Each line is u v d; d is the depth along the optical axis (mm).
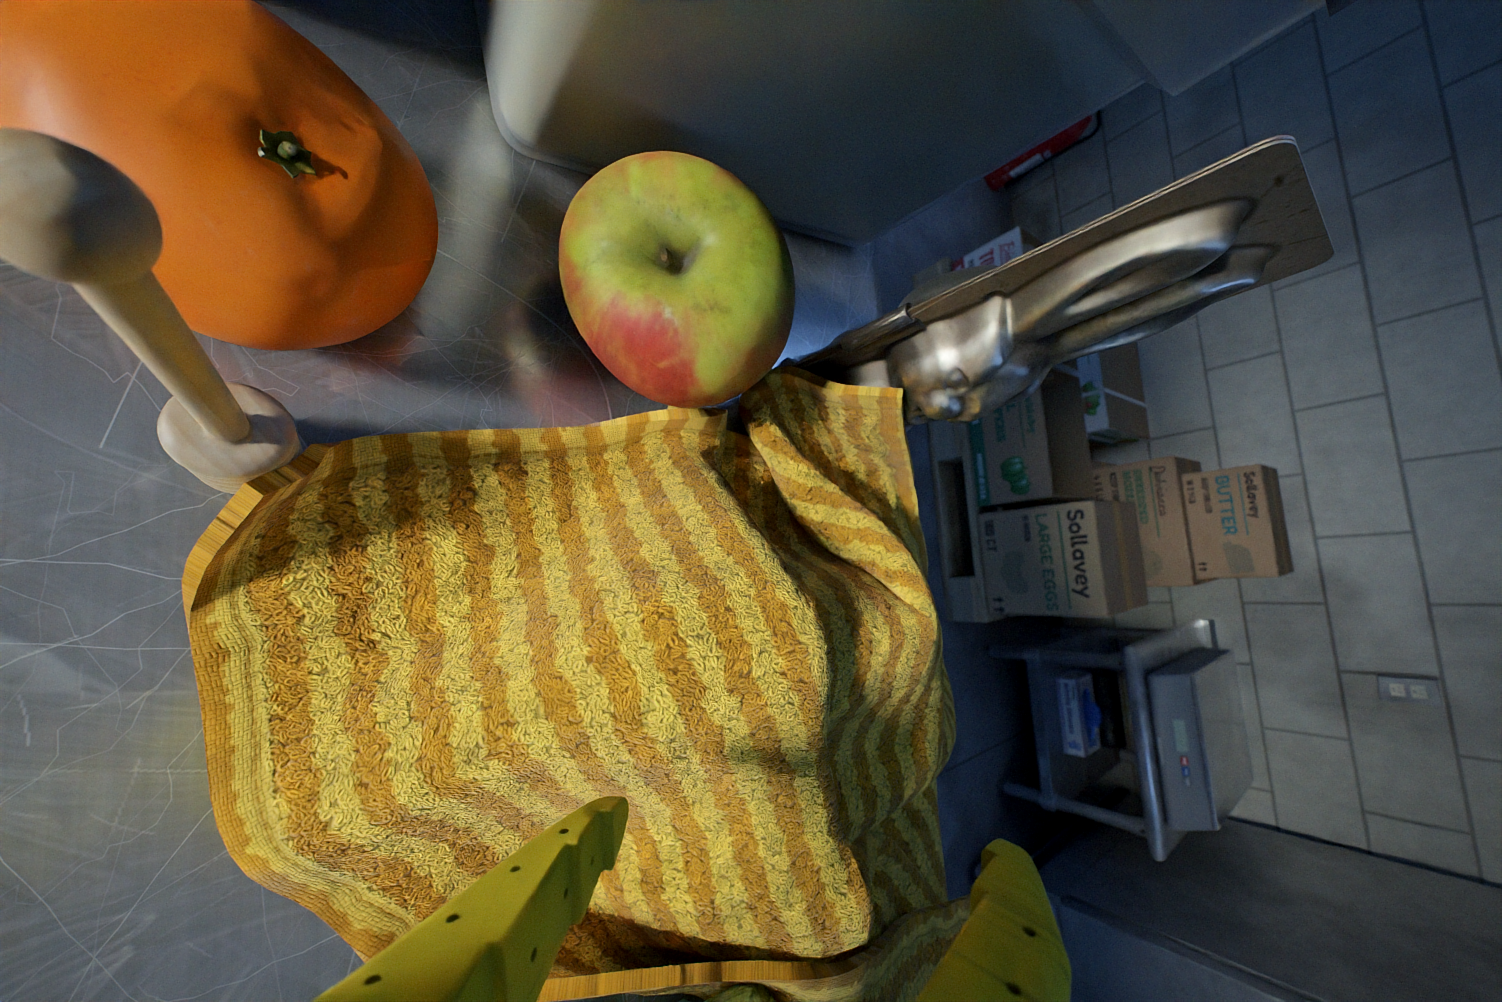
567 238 150
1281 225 134
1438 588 1492
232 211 100
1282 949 1194
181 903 115
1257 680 1788
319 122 110
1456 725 1465
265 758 120
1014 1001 60
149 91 93
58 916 105
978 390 184
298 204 107
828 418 224
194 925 116
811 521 211
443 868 138
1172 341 1985
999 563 1648
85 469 114
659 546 155
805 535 226
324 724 126
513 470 164
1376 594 1582
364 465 140
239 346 132
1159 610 2007
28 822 104
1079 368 1823
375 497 141
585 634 135
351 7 156
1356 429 1618
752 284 150
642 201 145
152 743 115
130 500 118
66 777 108
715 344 150
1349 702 1622
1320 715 1671
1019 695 2000
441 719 127
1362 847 1598
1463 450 1462
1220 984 1141
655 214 146
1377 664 1579
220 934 118
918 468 1784
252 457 112
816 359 211
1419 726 1516
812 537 218
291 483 119
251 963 120
